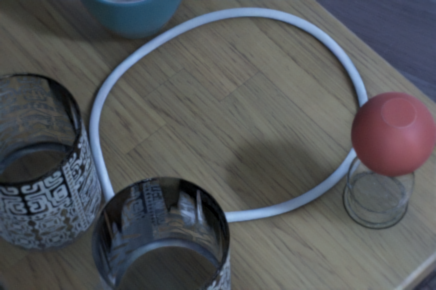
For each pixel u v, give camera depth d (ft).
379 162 1.946
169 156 2.335
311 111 2.393
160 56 2.483
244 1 2.568
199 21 2.513
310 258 2.196
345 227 2.233
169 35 2.492
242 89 2.428
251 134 2.362
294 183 2.293
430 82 3.653
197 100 2.414
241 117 2.387
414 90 2.419
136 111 2.401
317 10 2.549
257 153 2.335
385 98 1.954
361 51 2.481
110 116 2.395
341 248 2.207
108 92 2.430
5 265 2.199
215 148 2.344
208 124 2.378
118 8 2.307
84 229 2.213
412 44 3.745
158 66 2.468
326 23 2.527
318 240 2.218
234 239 2.222
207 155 2.335
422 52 3.724
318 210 2.256
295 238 2.221
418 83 3.652
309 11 2.548
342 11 3.828
